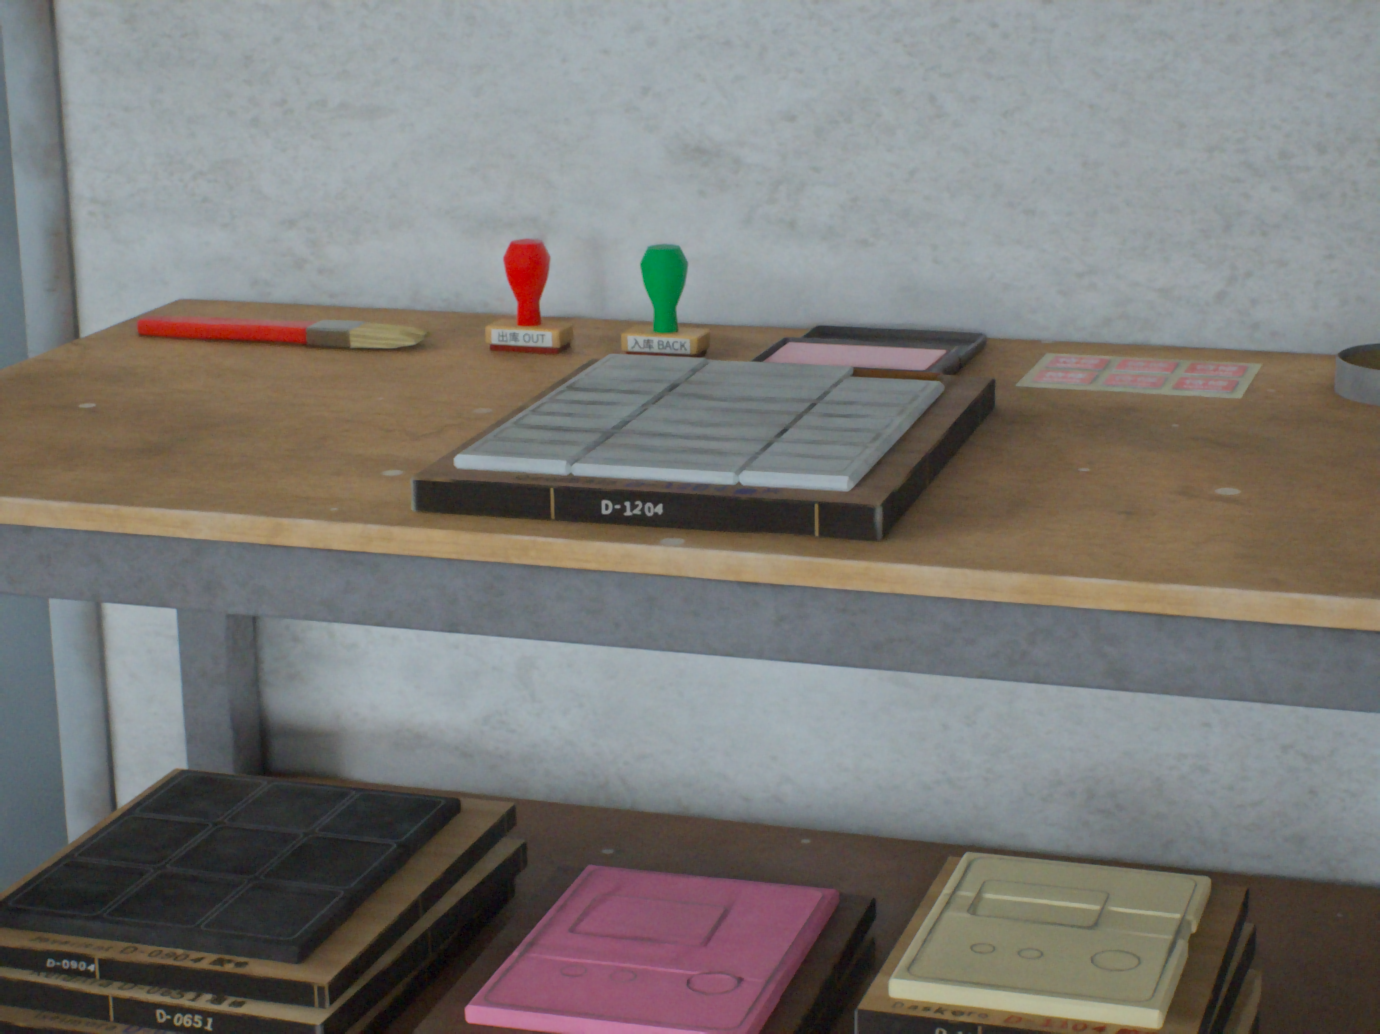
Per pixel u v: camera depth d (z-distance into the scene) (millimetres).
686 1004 1549
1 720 2254
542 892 1726
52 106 1980
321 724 2046
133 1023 1593
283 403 1666
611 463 1419
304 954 1576
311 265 1954
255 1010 1569
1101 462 1496
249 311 1930
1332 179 1719
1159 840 1864
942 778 1902
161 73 1953
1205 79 1728
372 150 1917
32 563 1485
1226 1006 1506
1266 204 1735
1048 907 1541
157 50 1949
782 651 1360
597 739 1978
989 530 1376
